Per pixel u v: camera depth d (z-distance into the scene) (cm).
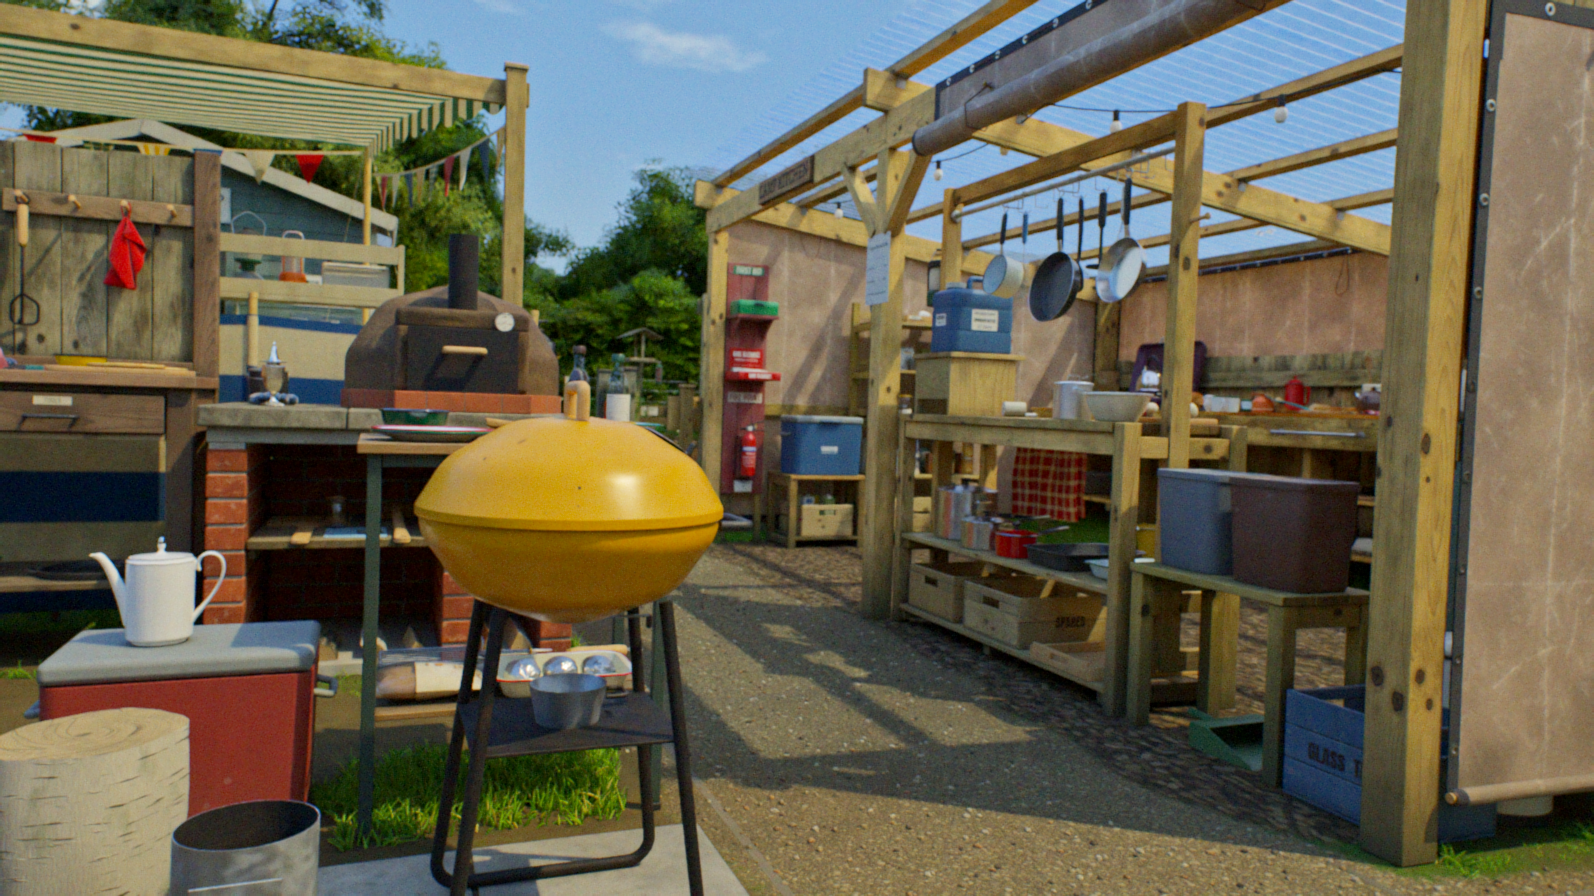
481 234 1756.3
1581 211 220.2
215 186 373.0
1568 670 225.0
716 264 654.4
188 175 372.8
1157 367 669.2
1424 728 212.4
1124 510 304.3
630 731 169.8
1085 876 201.3
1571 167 218.5
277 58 406.5
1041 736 286.4
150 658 199.5
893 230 427.7
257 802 150.7
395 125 551.0
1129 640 302.5
